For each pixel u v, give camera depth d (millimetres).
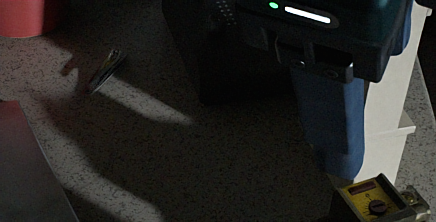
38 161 560
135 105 623
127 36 687
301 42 217
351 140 269
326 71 223
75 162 575
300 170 579
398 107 509
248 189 563
